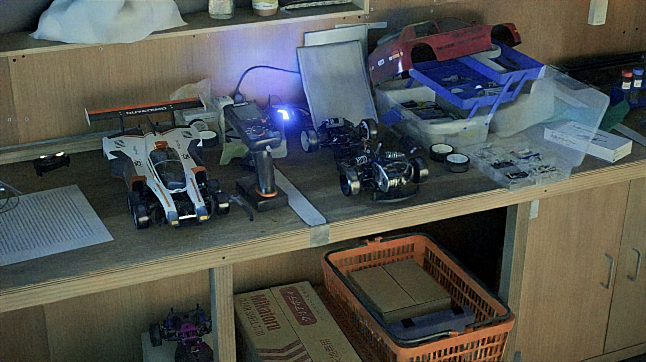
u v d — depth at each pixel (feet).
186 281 9.072
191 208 6.833
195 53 8.182
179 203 6.838
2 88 7.652
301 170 7.732
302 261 9.519
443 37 8.367
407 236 9.413
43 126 7.910
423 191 7.409
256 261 9.299
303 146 8.055
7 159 7.793
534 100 9.141
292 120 8.254
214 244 6.662
